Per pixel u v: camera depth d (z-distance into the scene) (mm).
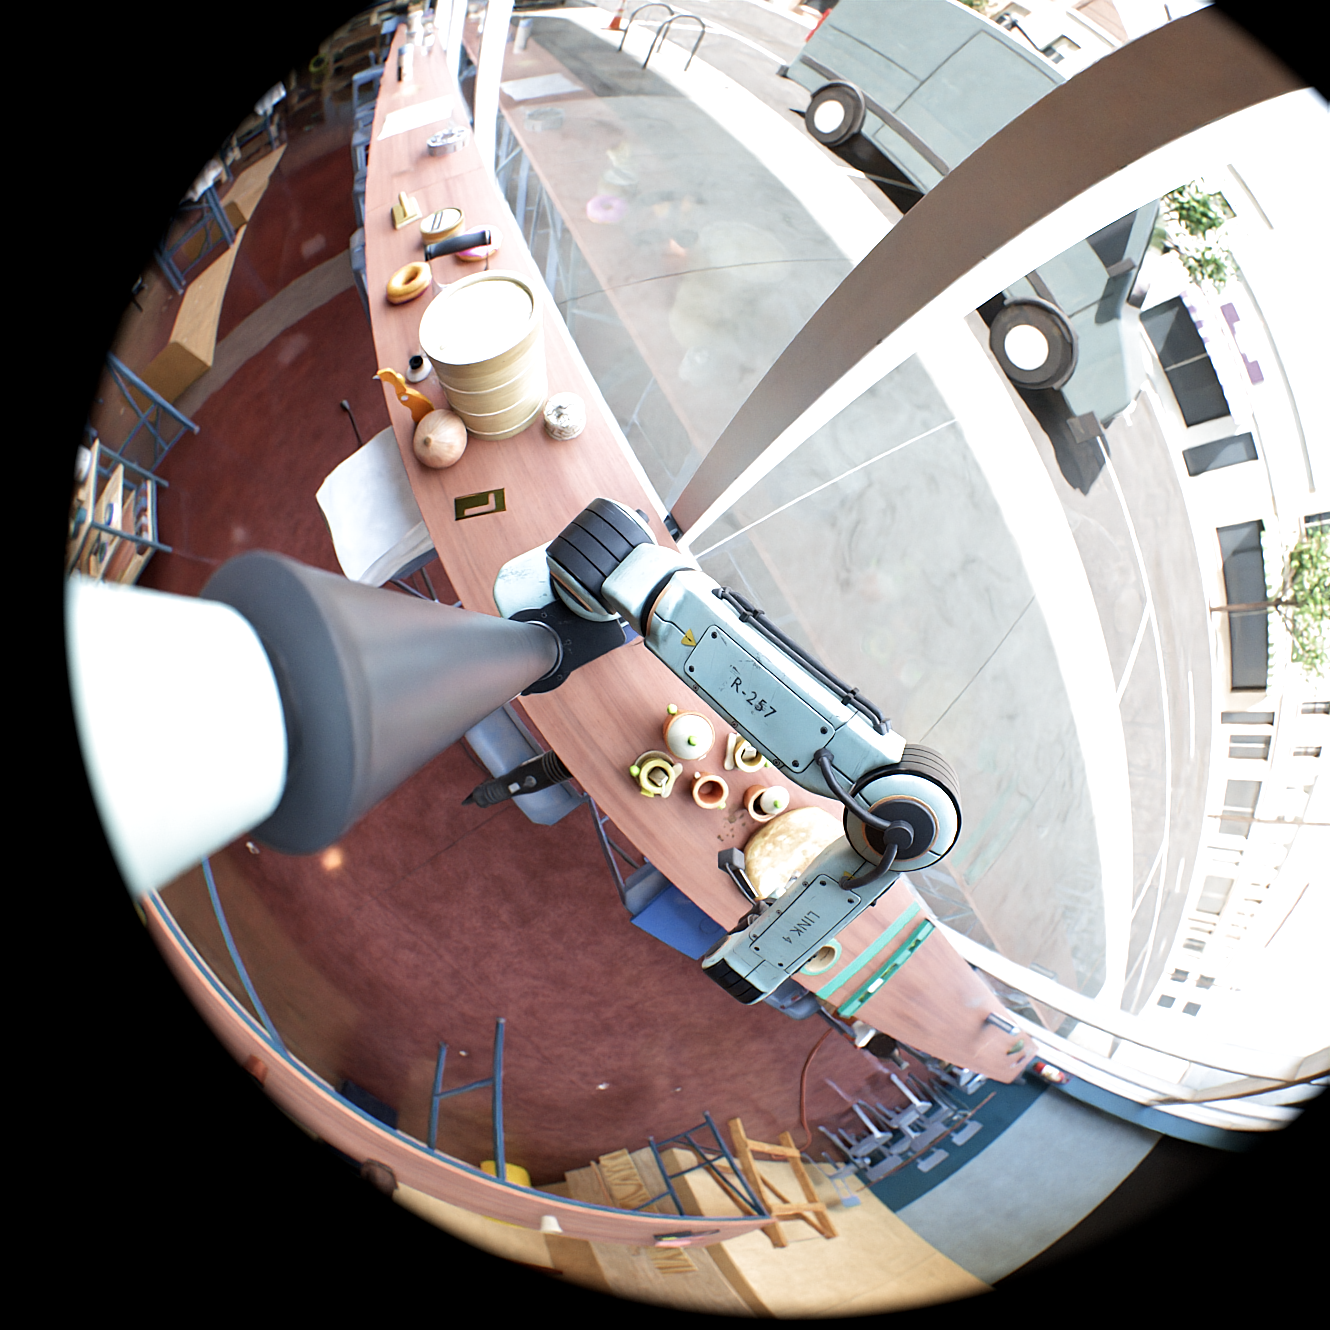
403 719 52
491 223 477
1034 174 93
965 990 868
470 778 1189
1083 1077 1353
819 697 226
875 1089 1797
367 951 680
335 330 879
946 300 182
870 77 1742
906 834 180
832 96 2107
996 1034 970
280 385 727
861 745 213
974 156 103
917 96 1714
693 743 520
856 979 693
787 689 230
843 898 210
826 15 1187
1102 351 2385
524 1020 984
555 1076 914
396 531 562
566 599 337
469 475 486
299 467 856
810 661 261
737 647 242
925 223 147
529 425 533
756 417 353
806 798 691
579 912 1285
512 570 364
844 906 209
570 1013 1112
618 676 573
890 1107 1838
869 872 192
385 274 369
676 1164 800
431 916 944
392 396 413
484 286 329
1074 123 61
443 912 981
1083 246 1922
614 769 551
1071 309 2368
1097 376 2550
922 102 1746
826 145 2660
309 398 851
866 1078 1777
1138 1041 354
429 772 1105
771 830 616
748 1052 1458
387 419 1101
